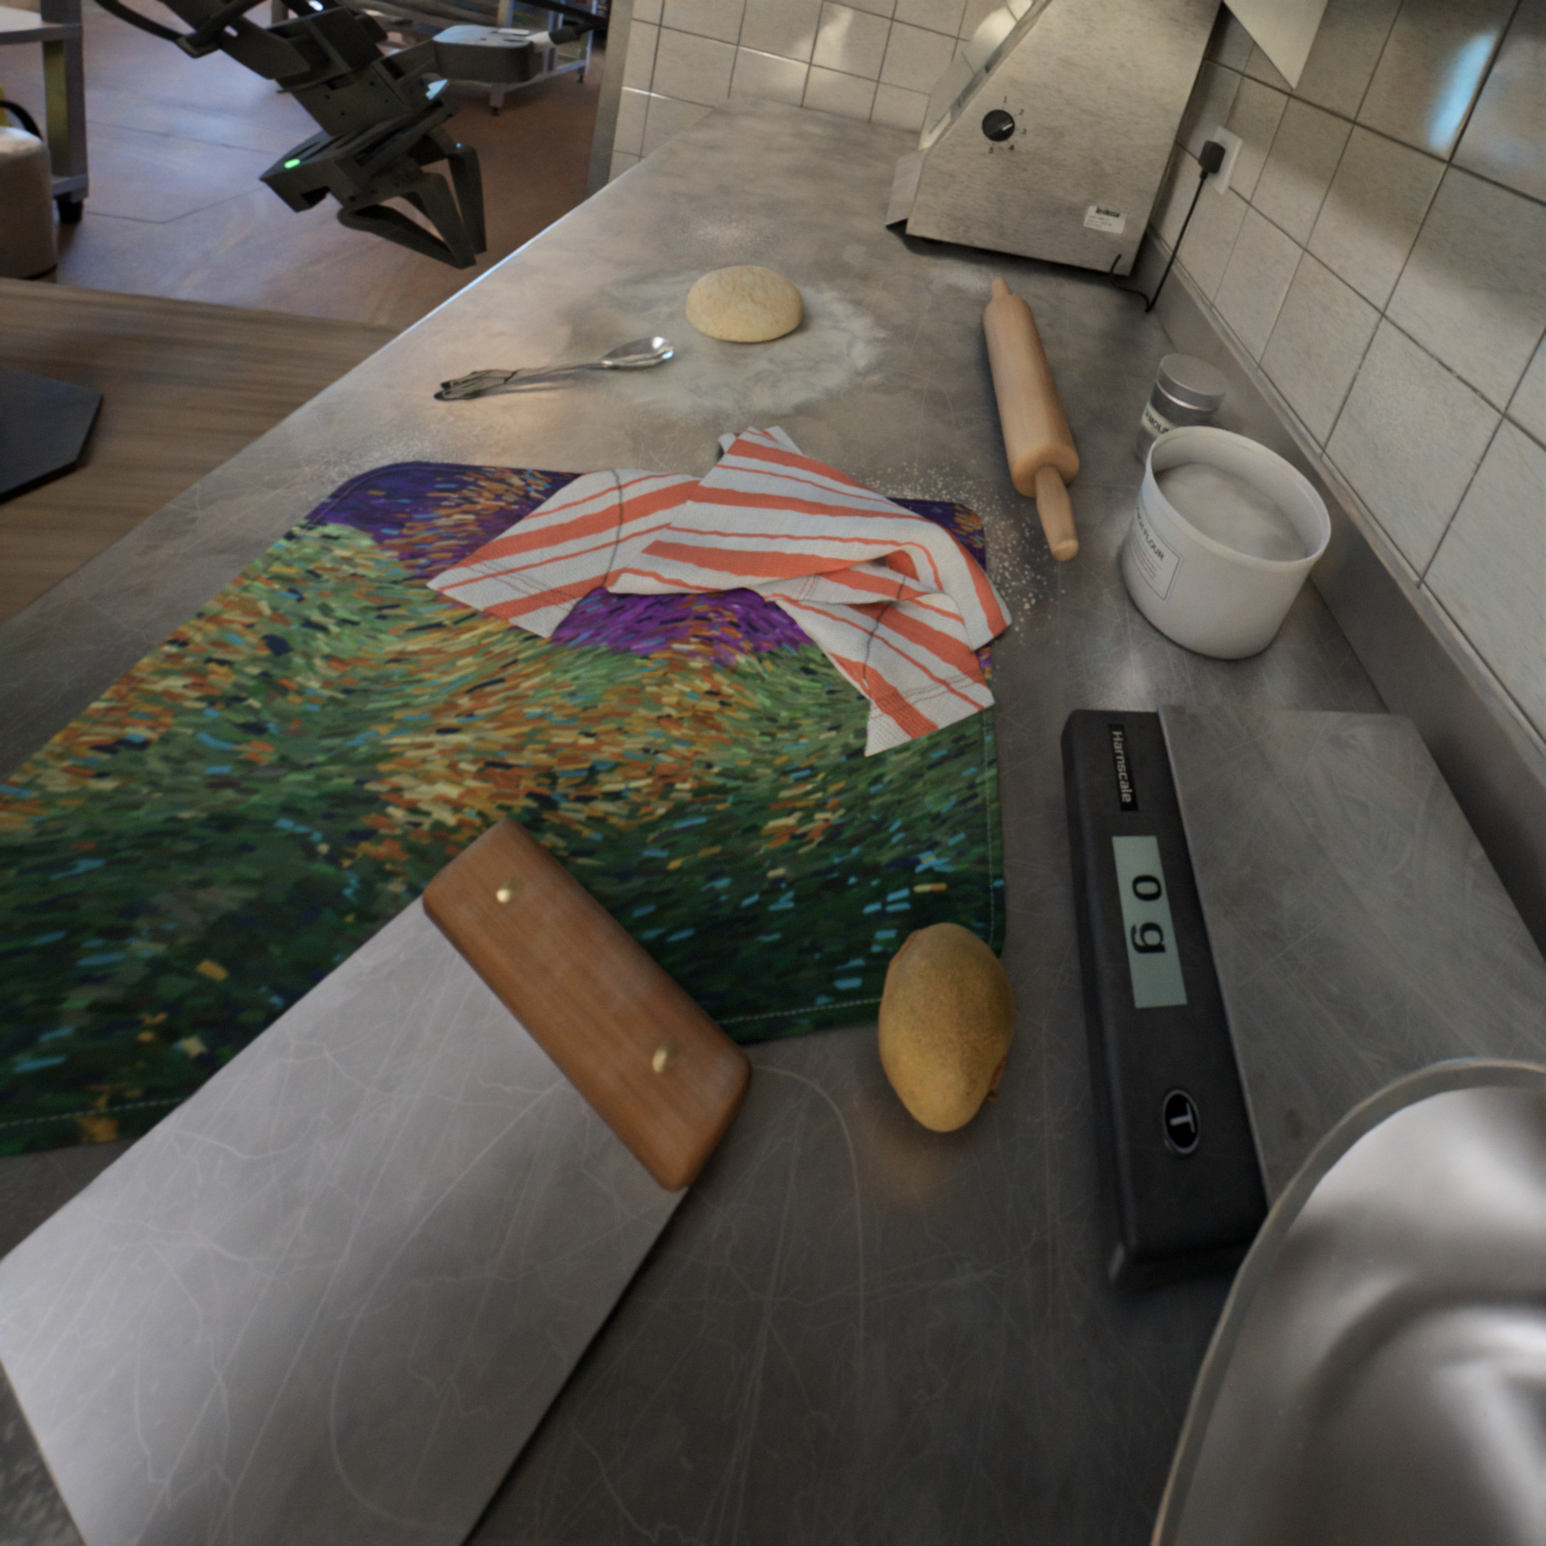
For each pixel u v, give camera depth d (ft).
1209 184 3.347
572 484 1.542
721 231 2.920
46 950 0.798
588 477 1.561
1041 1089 0.939
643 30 4.878
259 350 2.066
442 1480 0.605
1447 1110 0.747
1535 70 1.781
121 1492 0.572
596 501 1.521
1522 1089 0.769
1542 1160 0.771
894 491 1.861
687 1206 0.777
